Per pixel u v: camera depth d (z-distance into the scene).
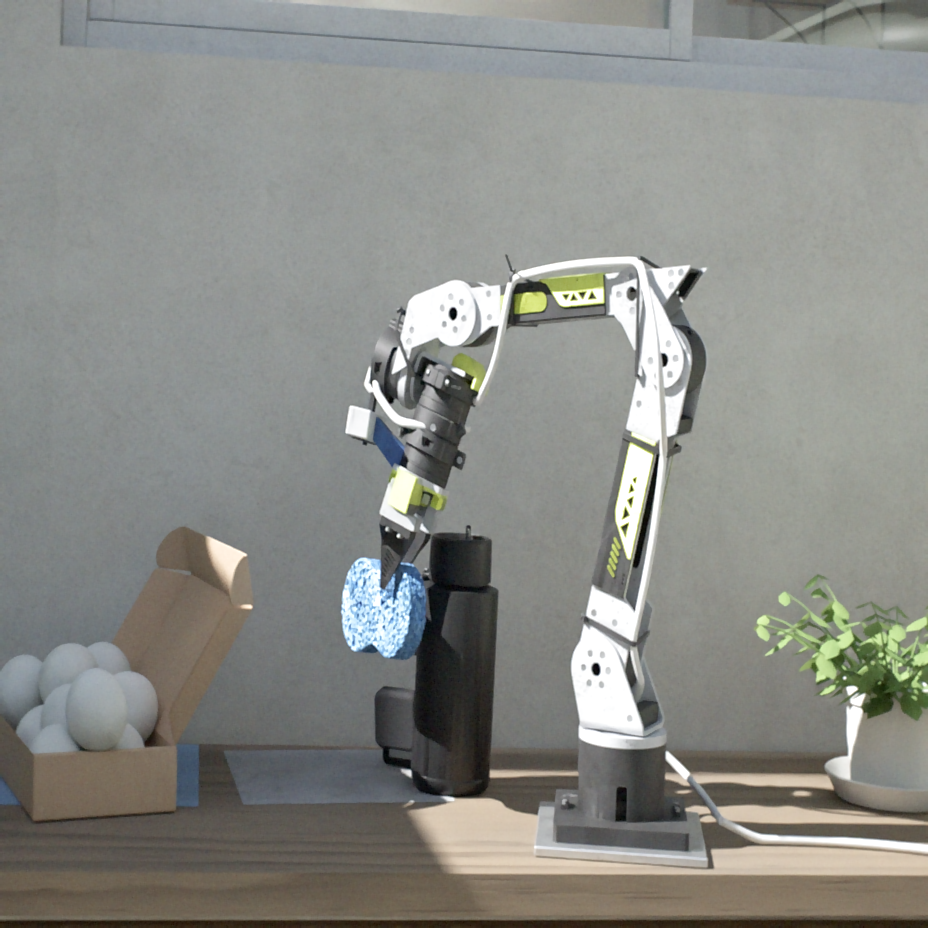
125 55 2.239
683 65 2.375
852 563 2.403
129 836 1.873
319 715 2.311
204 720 2.291
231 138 2.262
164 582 2.217
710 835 1.979
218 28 2.303
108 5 2.278
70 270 2.242
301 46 2.304
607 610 1.918
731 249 2.360
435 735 2.079
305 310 2.285
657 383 1.826
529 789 2.136
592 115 2.325
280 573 2.296
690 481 2.366
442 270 2.307
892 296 2.393
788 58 2.443
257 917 2.312
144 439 2.264
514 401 2.328
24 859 1.780
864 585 2.406
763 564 2.385
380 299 2.298
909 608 2.417
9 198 2.227
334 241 2.286
